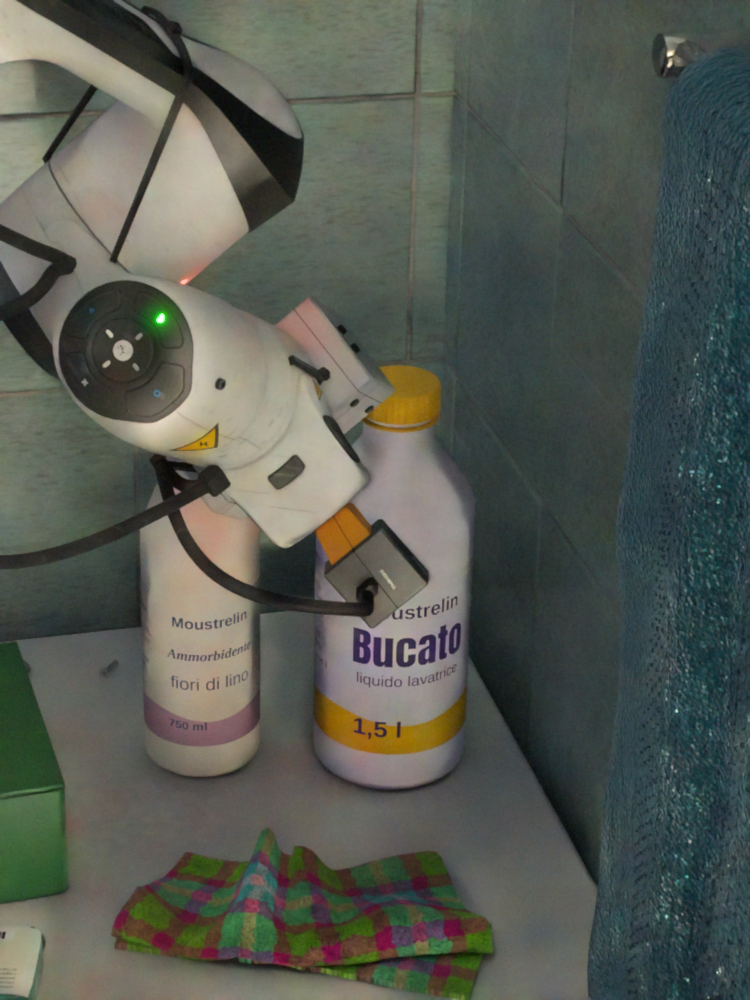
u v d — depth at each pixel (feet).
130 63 3.674
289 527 4.153
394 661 4.770
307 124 5.259
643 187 4.185
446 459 4.720
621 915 3.784
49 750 4.574
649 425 3.401
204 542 4.697
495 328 5.168
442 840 4.783
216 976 4.379
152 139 3.854
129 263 3.909
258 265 5.386
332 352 4.328
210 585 4.735
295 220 5.358
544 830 4.823
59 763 4.998
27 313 3.932
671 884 3.473
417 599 4.710
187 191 3.868
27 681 4.798
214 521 4.697
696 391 3.125
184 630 4.781
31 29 3.536
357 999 4.330
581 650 4.784
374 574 4.146
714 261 3.046
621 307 4.356
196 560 4.019
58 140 4.040
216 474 4.081
